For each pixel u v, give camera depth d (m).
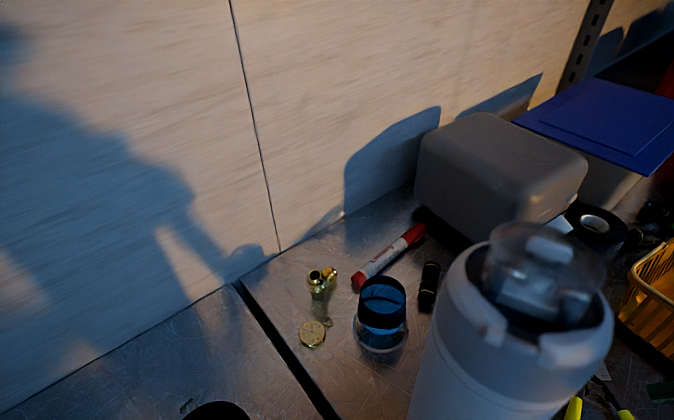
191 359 0.383
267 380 0.363
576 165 0.409
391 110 0.488
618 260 0.461
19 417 0.346
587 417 0.328
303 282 0.453
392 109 0.488
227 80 0.324
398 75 0.462
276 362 0.377
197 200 0.368
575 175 0.407
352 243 0.500
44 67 0.241
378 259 0.456
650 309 0.403
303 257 0.484
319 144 0.436
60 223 0.297
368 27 0.393
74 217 0.301
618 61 0.983
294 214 0.472
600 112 0.557
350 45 0.390
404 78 0.472
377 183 0.556
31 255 0.295
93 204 0.306
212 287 0.446
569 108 0.570
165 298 0.408
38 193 0.276
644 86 0.843
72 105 0.261
